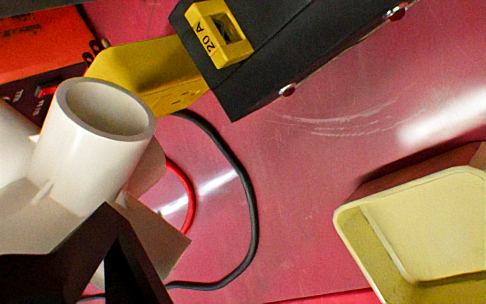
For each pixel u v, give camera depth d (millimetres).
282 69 186
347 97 227
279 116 262
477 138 193
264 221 310
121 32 333
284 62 184
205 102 302
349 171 245
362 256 230
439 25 185
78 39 335
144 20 310
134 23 318
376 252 238
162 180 379
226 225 343
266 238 316
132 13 315
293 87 204
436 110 200
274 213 300
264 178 293
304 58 177
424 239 227
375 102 218
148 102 240
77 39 334
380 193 202
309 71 199
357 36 177
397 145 220
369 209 243
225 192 327
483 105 186
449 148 203
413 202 223
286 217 294
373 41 207
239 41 191
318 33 168
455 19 180
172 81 233
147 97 230
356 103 225
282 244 307
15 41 304
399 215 232
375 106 219
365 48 211
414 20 191
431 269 232
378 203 237
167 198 385
